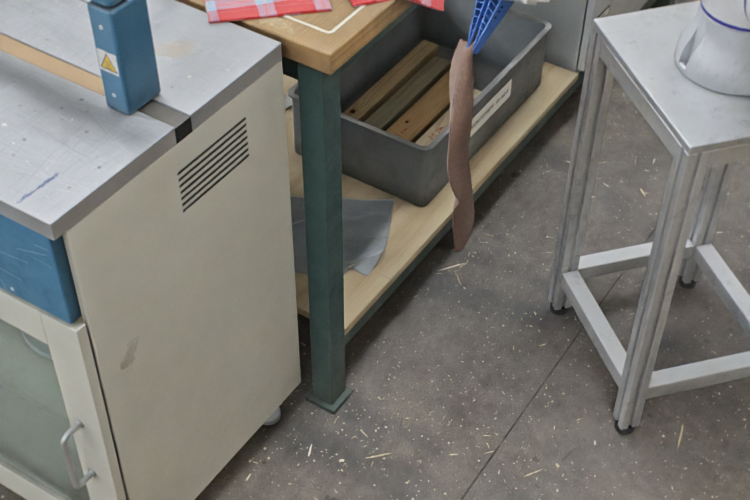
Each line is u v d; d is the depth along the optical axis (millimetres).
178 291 1850
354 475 2335
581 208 2428
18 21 1851
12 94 1718
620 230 2846
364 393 2482
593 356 2560
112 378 1789
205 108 1715
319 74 1867
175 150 1693
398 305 2665
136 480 1975
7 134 1653
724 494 2314
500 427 2421
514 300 2678
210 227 1855
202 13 1875
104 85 1670
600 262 2569
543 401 2470
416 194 2596
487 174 2707
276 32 1840
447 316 2641
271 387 2277
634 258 2582
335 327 2298
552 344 2584
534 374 2522
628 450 2384
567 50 2960
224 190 1847
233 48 1808
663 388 2336
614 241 2819
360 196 2643
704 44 1976
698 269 2667
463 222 1825
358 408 2454
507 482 2326
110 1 1559
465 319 2635
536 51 2822
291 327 2248
